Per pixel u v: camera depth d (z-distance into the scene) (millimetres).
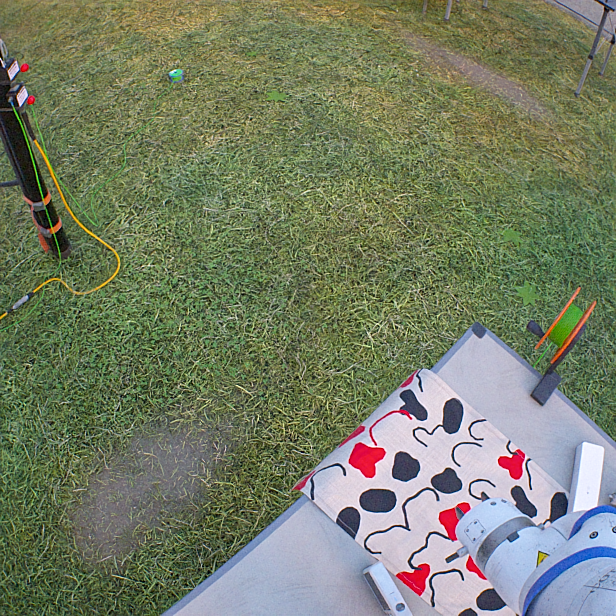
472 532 521
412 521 709
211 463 1462
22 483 1376
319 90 2397
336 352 1637
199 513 1383
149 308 1724
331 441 1514
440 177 2108
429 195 2047
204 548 1331
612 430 1539
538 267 1886
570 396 1606
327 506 716
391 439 771
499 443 774
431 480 742
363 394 1596
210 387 1551
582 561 322
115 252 1833
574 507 693
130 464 1443
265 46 2626
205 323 1691
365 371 1632
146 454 1463
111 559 1287
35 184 1488
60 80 2476
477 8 3158
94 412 1491
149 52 2599
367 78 2481
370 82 2462
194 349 1652
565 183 2160
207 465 1458
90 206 1960
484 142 2256
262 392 1563
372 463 751
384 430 778
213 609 631
